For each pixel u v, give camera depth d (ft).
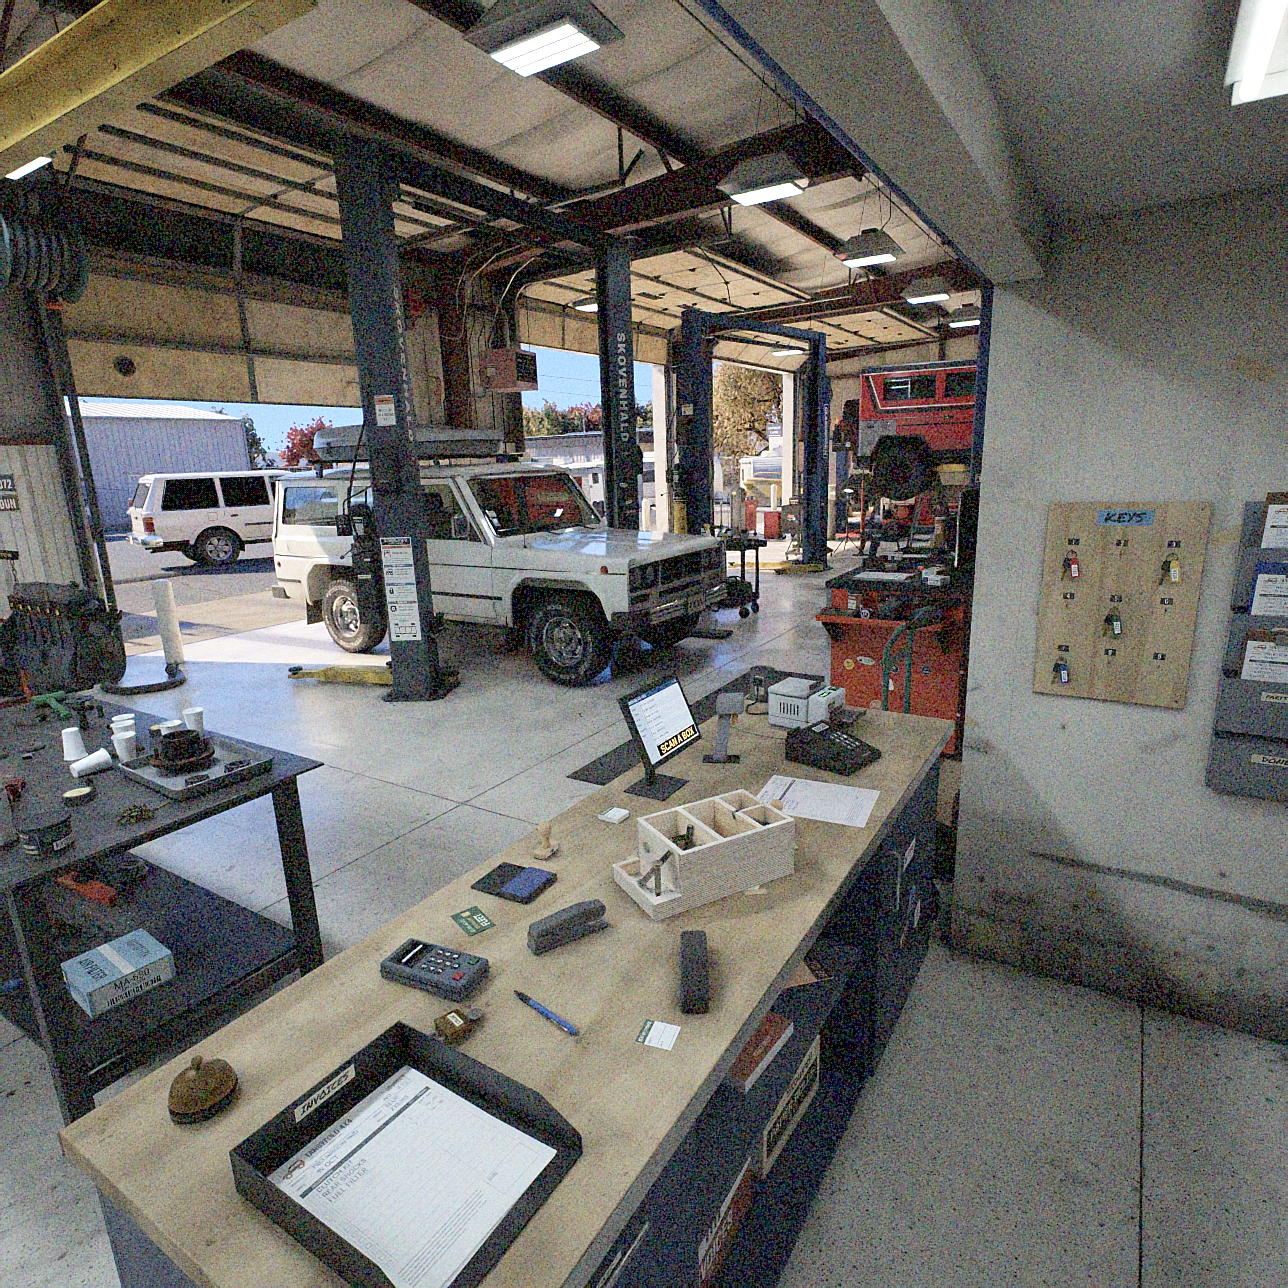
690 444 31.235
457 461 37.078
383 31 18.686
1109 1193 6.223
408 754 16.299
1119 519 7.396
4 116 7.667
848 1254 5.824
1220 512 7.018
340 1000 4.138
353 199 17.411
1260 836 7.396
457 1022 3.856
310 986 4.259
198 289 26.225
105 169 22.390
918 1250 5.834
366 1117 3.358
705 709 18.451
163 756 8.140
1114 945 8.317
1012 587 8.081
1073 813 8.247
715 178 27.492
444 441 23.091
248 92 20.901
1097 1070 7.446
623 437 26.862
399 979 4.249
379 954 4.517
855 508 52.893
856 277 45.531
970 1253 5.799
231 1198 3.029
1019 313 7.513
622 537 22.249
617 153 27.051
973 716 8.582
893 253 30.309
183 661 24.970
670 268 37.337
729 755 7.291
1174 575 7.201
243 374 27.804
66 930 9.192
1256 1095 7.098
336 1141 3.244
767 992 4.100
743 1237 5.578
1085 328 7.257
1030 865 8.605
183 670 24.018
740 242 38.267
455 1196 2.980
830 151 25.289
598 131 25.030
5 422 22.784
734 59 22.031
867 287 47.432
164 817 7.125
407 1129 3.290
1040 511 7.789
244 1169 2.962
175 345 25.614
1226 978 7.815
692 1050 3.699
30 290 22.447
